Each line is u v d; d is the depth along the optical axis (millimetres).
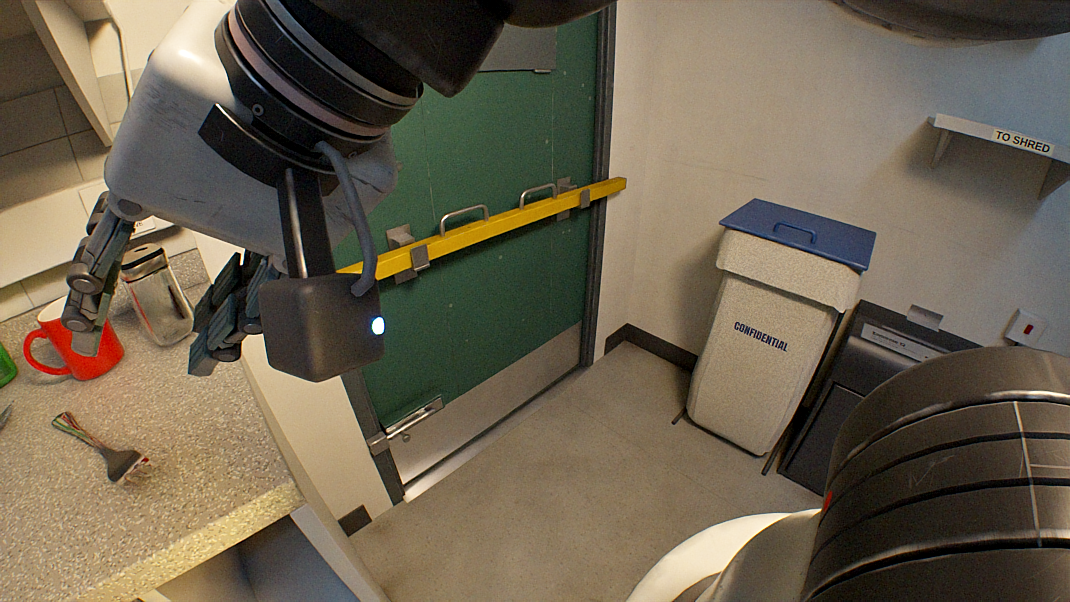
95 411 343
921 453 90
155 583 229
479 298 1178
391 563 1017
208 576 399
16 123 343
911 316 992
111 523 239
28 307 417
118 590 207
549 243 1315
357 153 123
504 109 994
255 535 614
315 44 87
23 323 410
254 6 82
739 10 1049
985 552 55
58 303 378
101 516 242
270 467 310
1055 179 577
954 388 98
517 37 926
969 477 71
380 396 1041
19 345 410
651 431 1437
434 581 978
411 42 97
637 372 1723
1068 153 474
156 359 430
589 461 1334
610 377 1702
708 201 1383
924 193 877
